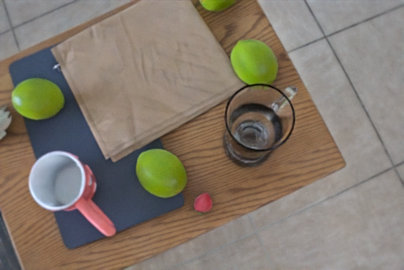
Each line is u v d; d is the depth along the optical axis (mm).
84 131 614
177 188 546
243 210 586
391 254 1190
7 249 1237
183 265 1211
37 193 536
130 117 611
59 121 619
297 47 1328
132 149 605
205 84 620
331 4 1353
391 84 1291
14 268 1225
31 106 566
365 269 1185
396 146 1252
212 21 644
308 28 1339
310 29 1338
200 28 637
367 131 1265
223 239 1221
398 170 1238
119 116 612
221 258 1210
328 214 1222
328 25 1339
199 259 1212
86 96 622
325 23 1341
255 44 570
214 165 600
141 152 605
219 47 631
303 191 1238
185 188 596
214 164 601
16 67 639
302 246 1207
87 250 584
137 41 637
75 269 579
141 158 553
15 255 1216
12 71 638
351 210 1221
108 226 533
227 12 646
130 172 599
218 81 620
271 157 599
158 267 1213
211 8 613
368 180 1236
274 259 1203
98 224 527
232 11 646
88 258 581
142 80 622
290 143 602
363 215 1216
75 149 609
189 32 637
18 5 1401
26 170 610
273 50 631
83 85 626
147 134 605
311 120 607
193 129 612
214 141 607
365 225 1210
